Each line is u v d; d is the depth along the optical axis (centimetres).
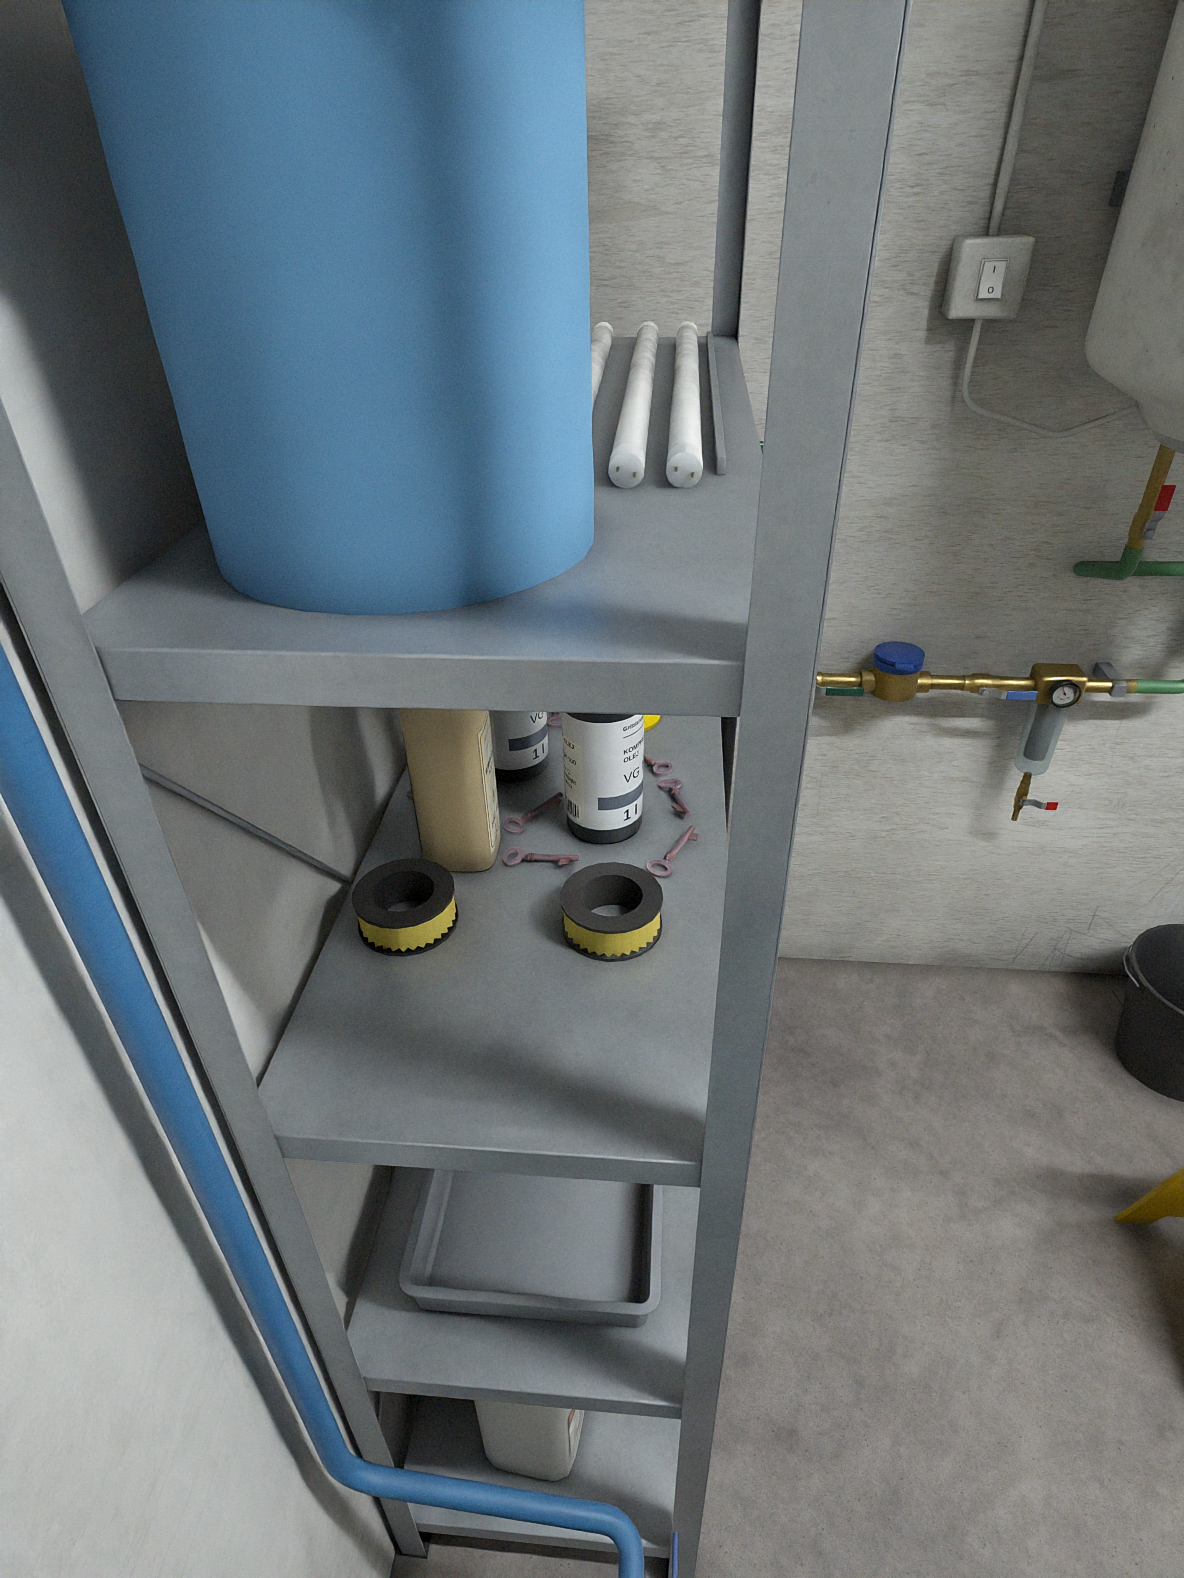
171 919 58.0
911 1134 177.9
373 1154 71.8
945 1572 124.2
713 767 112.0
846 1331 149.0
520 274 43.6
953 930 207.4
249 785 74.6
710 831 101.6
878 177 32.5
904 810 189.7
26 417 48.0
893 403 145.0
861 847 196.2
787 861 50.7
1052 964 210.5
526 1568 125.5
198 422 47.1
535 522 50.5
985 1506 130.0
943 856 195.6
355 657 46.1
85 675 47.9
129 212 43.2
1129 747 176.4
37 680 49.4
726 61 102.5
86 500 53.0
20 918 48.7
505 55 38.9
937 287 135.5
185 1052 66.1
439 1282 103.0
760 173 129.5
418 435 44.8
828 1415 139.4
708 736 117.8
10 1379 49.4
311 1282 84.2
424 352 42.8
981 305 132.0
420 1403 131.2
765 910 52.9
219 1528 74.4
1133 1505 129.8
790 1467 134.1
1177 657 165.1
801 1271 157.0
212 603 51.5
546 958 86.2
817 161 32.4
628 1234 107.0
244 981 74.9
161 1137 63.3
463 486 46.9
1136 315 107.3
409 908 92.4
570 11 41.5
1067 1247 159.4
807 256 34.1
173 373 47.1
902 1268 157.0
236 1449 76.9
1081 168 126.0
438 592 49.4
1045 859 193.6
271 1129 70.5
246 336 42.3
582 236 47.6
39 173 48.5
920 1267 157.1
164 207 40.7
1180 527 152.1
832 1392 141.9
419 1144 70.5
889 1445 136.1
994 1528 128.0
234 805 72.1
